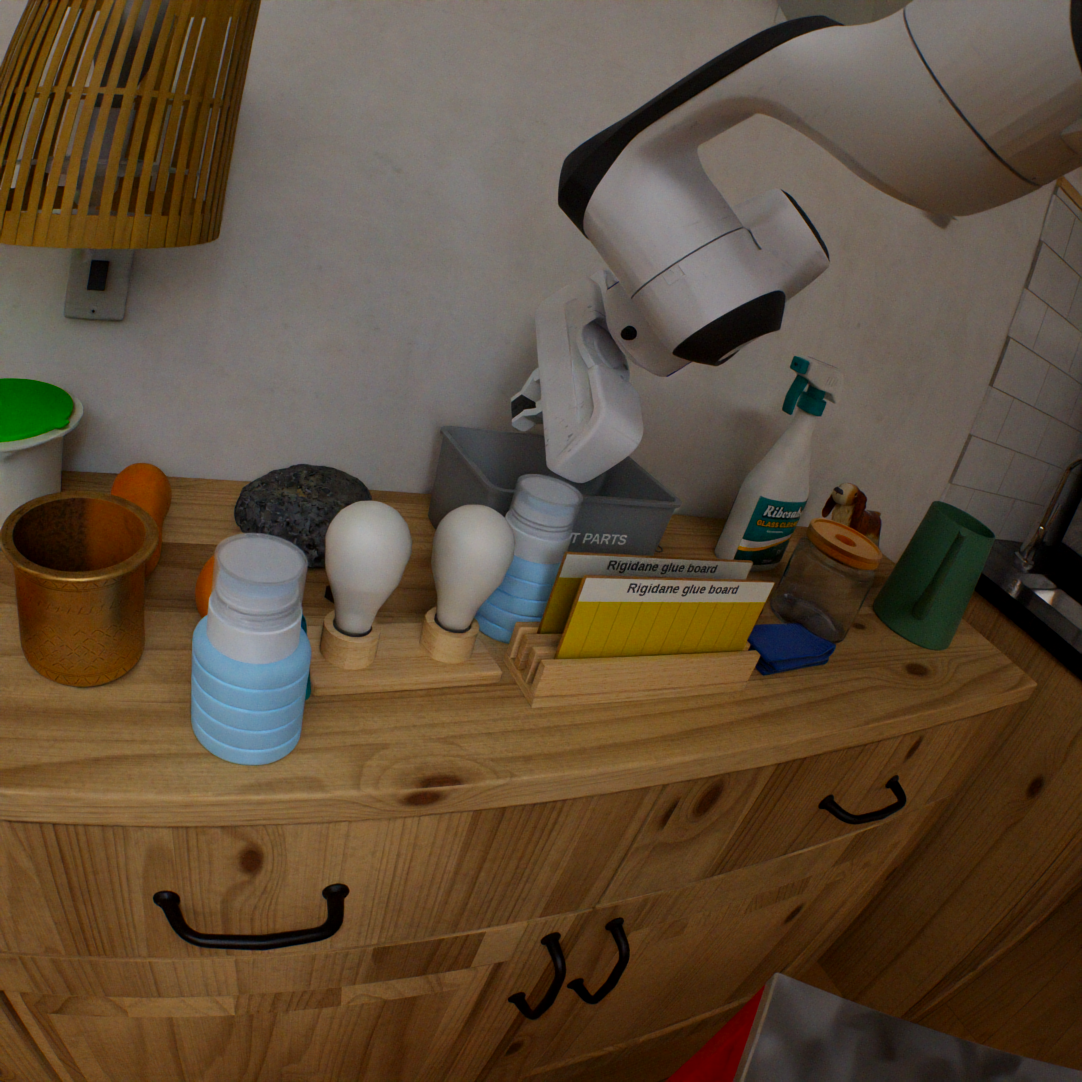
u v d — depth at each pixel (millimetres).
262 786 426
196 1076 607
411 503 828
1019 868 1068
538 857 586
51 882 397
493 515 542
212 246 626
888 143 288
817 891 940
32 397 537
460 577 537
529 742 542
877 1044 371
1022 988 1423
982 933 1106
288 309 692
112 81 316
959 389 1174
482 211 720
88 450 668
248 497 649
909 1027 385
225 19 350
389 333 750
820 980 1399
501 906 607
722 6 677
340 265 691
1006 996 1396
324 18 547
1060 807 1019
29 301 565
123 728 421
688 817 650
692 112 383
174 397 685
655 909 735
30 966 428
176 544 619
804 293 935
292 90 576
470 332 786
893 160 293
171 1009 527
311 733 481
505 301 783
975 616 1224
